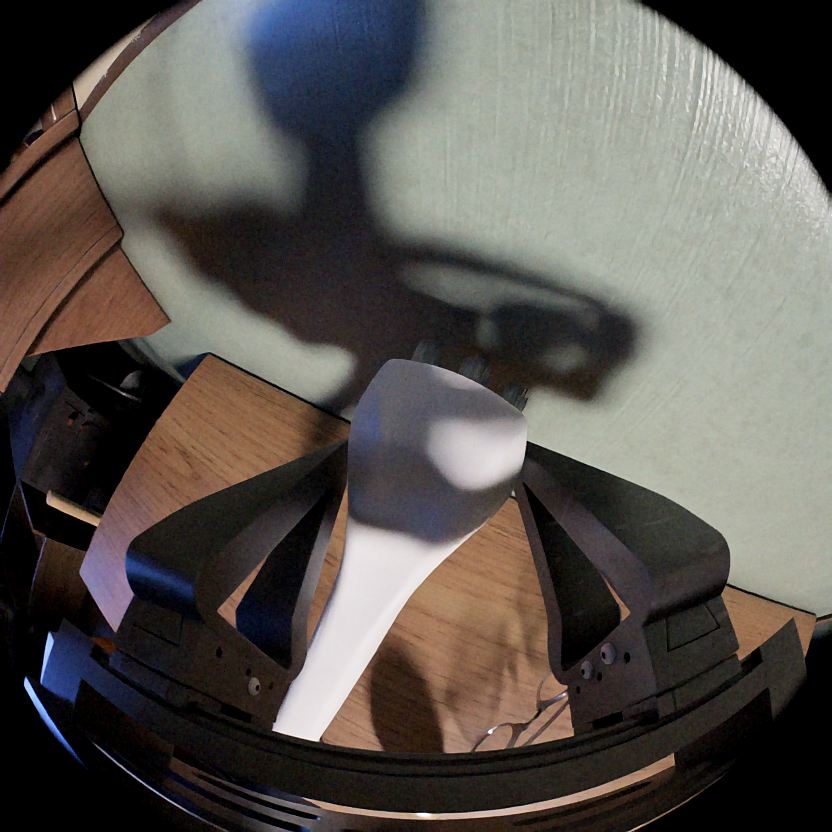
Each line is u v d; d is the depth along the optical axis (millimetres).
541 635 175
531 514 87
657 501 52
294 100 60
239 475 242
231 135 76
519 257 81
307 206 97
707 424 84
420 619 188
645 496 55
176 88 54
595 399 109
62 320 169
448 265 95
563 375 109
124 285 223
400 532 93
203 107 64
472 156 61
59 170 78
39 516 596
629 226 56
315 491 86
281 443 254
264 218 110
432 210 80
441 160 66
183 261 171
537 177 59
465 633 182
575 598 67
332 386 221
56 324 164
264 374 276
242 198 104
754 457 77
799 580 93
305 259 123
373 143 68
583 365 100
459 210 77
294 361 217
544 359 108
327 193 89
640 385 92
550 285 83
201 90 56
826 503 52
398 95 52
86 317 195
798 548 81
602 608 63
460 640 180
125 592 191
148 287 249
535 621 181
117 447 864
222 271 160
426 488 83
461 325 115
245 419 266
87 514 261
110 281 205
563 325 92
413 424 78
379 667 173
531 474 86
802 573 87
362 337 153
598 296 77
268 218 109
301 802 325
